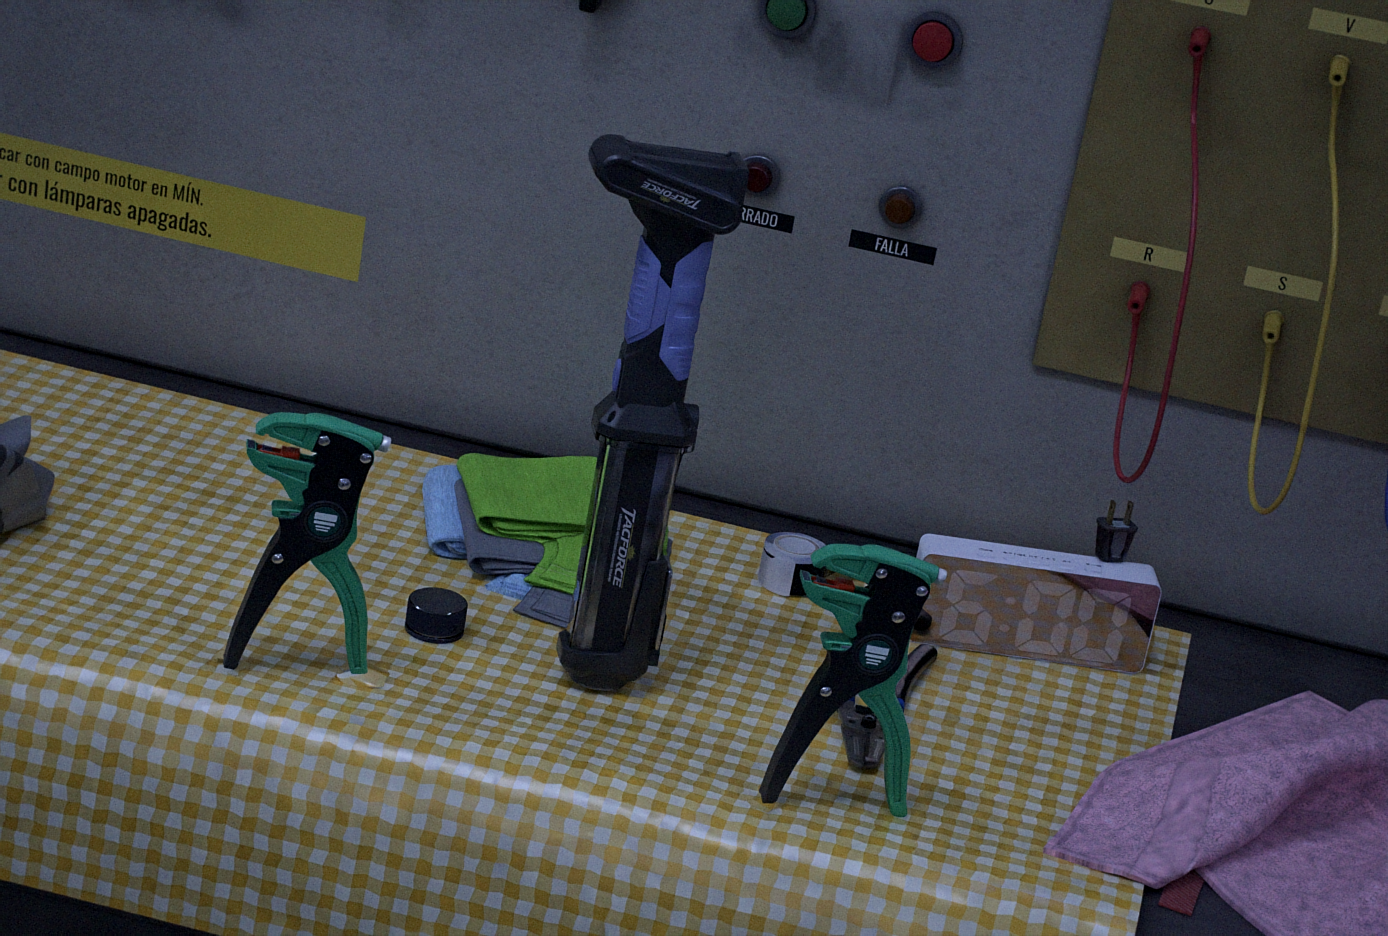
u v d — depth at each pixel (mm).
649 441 2051
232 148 2393
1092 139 2250
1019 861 1998
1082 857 2009
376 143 2367
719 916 1976
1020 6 2231
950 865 1981
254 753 2017
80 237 2445
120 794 2033
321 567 2042
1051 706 2202
